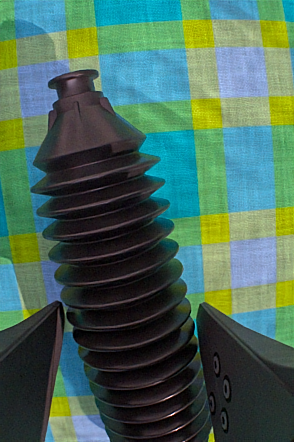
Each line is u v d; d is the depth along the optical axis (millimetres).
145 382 128
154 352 130
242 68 152
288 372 67
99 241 123
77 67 149
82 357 139
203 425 143
